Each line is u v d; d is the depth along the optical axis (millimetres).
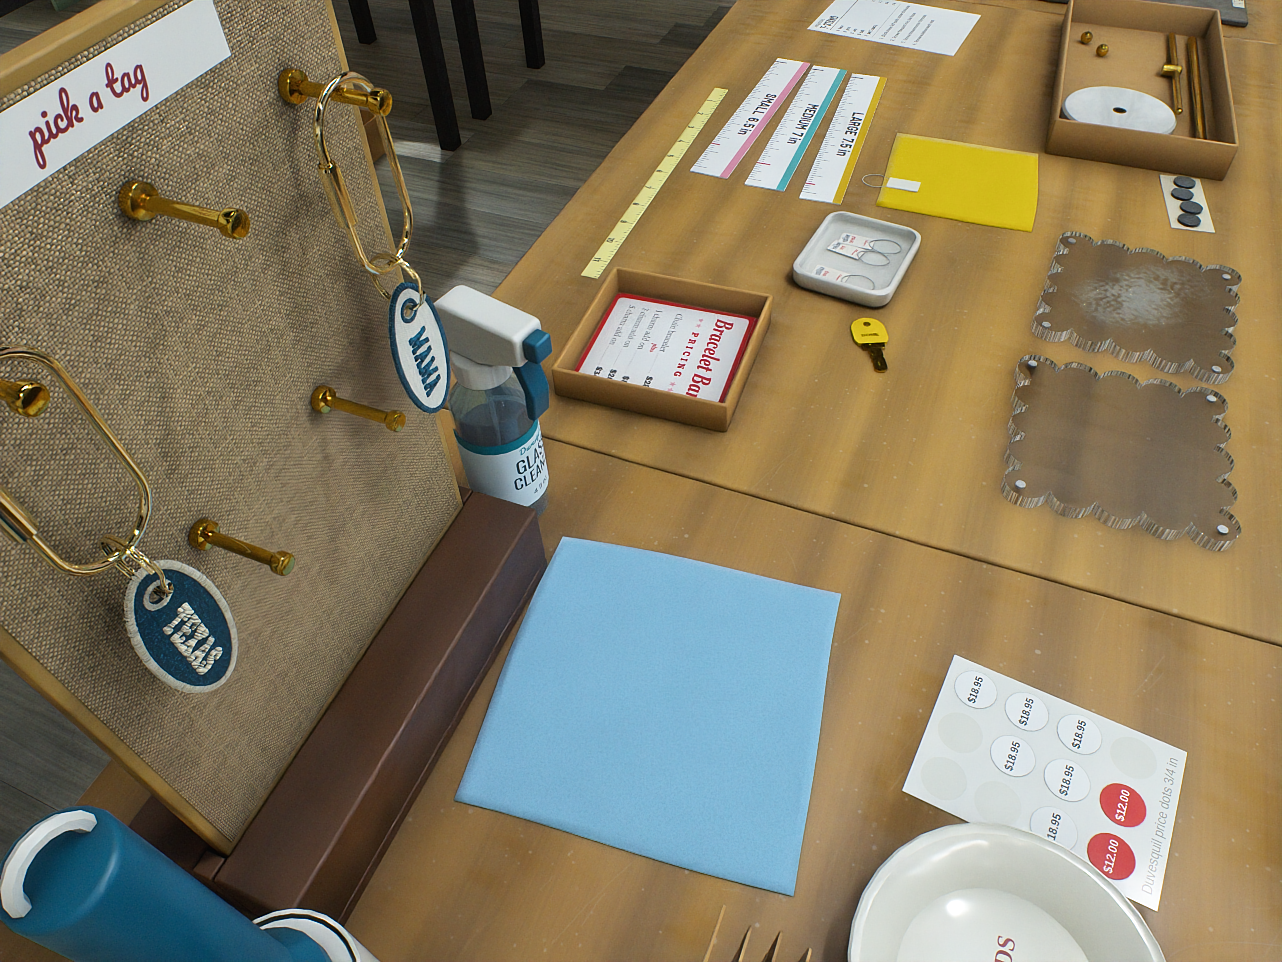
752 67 841
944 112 772
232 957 195
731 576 460
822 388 550
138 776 274
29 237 193
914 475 501
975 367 557
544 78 2823
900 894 343
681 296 601
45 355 183
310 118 264
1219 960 335
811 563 464
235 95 235
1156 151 689
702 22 3062
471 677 411
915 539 473
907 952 338
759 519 485
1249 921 343
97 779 400
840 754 396
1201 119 724
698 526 483
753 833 374
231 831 327
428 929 354
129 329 225
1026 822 372
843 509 487
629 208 689
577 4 3207
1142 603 441
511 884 365
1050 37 865
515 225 2280
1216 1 898
